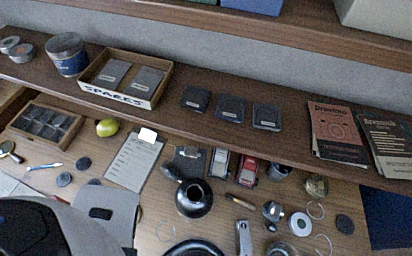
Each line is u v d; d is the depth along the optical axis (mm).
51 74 547
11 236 58
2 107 841
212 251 583
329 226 629
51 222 67
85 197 191
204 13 204
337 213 655
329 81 485
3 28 705
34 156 767
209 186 665
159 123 453
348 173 379
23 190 663
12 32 687
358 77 452
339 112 466
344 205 671
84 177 724
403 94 444
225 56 530
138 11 226
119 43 614
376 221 818
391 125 442
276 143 424
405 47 171
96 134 846
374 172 380
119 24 560
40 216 68
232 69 554
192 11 206
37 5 603
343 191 704
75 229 71
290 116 471
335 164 392
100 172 739
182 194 628
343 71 454
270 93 519
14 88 903
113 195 199
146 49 598
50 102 952
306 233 597
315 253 579
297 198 690
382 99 472
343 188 711
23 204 72
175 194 657
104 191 200
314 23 192
